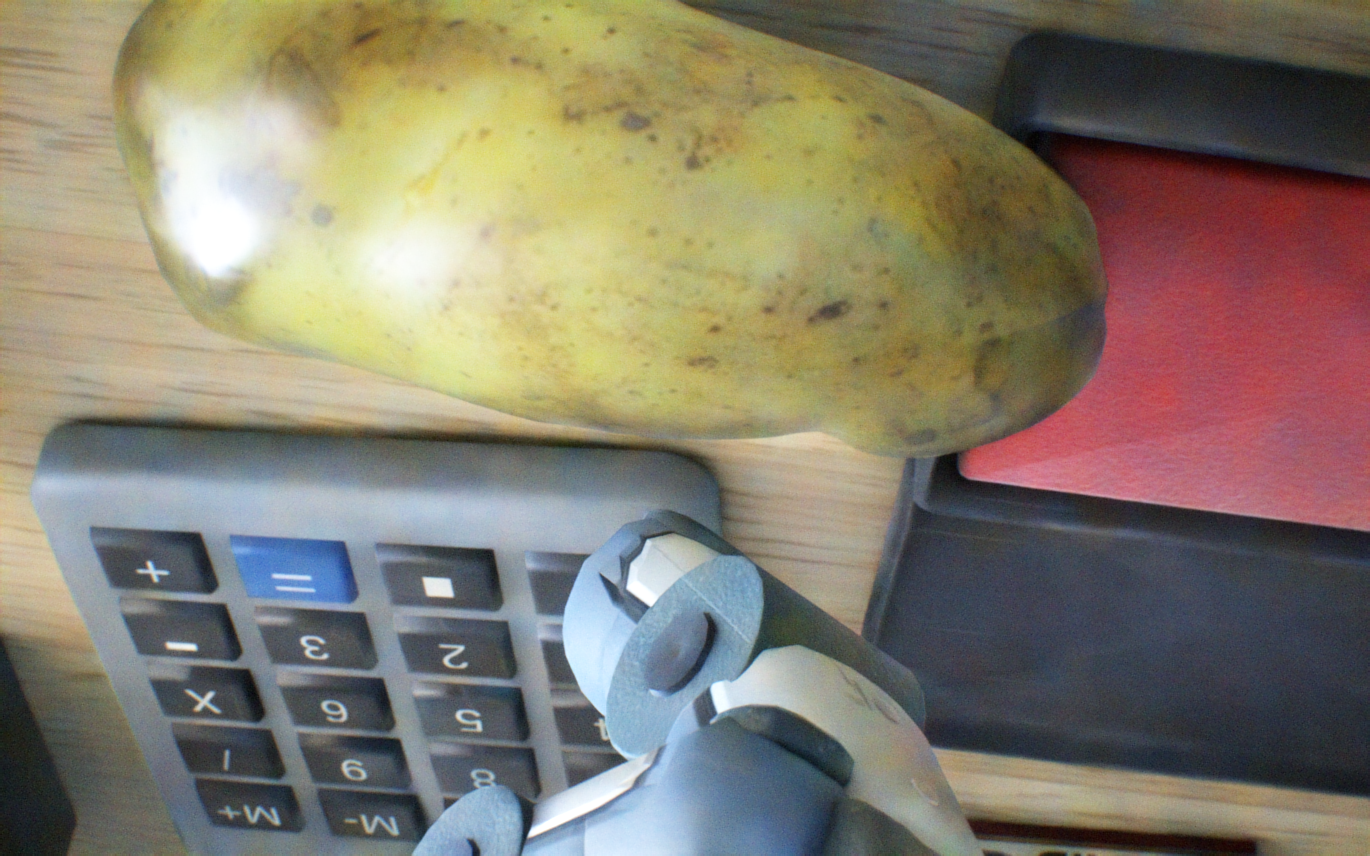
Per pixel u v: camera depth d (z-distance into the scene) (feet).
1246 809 1.225
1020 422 0.715
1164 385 0.876
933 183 0.667
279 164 0.684
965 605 1.078
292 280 0.701
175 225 0.720
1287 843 1.252
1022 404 0.703
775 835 0.397
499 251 0.658
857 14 0.804
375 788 1.206
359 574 1.057
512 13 0.678
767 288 0.653
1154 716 1.139
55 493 1.039
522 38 0.672
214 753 1.184
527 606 1.060
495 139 0.661
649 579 0.519
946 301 0.667
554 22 0.677
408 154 0.673
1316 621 1.055
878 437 0.712
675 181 0.648
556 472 1.011
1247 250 0.810
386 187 0.676
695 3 0.809
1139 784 1.216
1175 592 1.049
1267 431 0.890
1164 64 0.784
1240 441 0.898
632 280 0.652
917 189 0.663
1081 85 0.775
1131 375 0.873
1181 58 0.787
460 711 1.122
